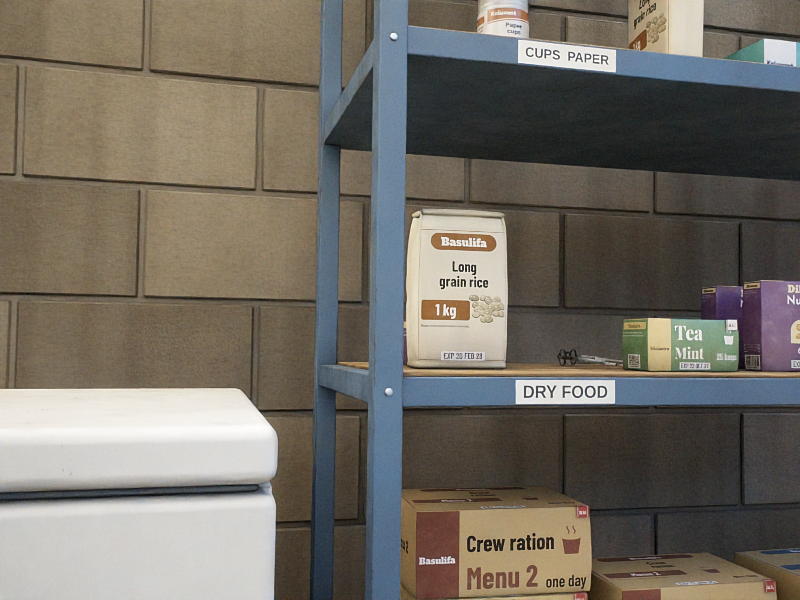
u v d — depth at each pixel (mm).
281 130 1464
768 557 1182
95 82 1390
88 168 1381
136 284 1393
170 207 1410
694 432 1640
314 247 1468
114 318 1380
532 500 1039
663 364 1016
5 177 1354
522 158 1341
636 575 1077
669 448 1625
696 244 1660
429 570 960
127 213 1393
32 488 643
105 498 667
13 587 637
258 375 1437
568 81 947
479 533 974
